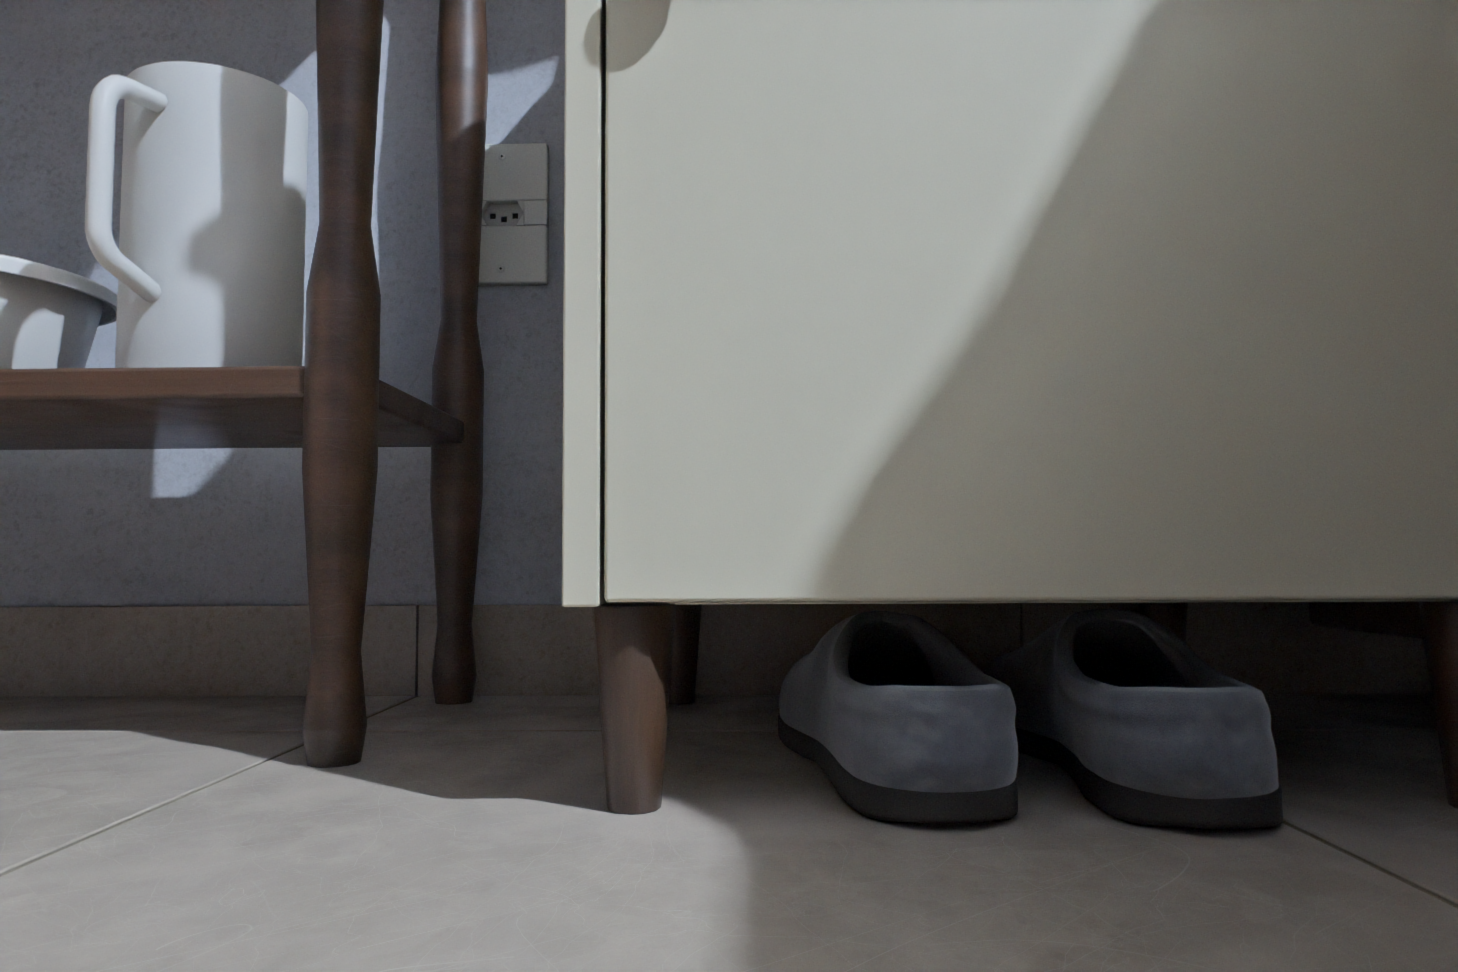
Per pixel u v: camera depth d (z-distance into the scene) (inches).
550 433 32.87
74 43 34.16
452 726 26.15
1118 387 16.68
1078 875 13.68
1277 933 11.54
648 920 12.06
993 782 15.98
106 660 32.32
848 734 17.25
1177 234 16.84
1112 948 11.13
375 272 22.29
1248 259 16.78
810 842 15.33
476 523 30.73
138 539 32.93
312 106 33.82
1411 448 16.51
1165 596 16.44
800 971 10.55
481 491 31.04
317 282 21.55
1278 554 16.44
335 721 21.01
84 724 26.78
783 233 16.99
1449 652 17.07
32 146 33.94
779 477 16.71
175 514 32.96
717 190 17.07
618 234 17.05
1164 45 17.07
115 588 32.83
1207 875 13.65
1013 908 12.41
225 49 34.02
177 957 11.01
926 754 15.82
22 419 24.90
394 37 33.92
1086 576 16.48
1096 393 16.69
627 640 16.98
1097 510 16.55
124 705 30.26
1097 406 16.67
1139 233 16.86
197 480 33.02
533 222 32.97
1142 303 16.77
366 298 21.83
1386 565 16.39
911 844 15.19
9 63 34.16
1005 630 31.76
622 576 16.65
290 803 17.96
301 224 26.48
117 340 24.61
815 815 16.93
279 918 12.20
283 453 33.02
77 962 10.89
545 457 32.82
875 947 11.19
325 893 13.10
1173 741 15.62
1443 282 16.69
